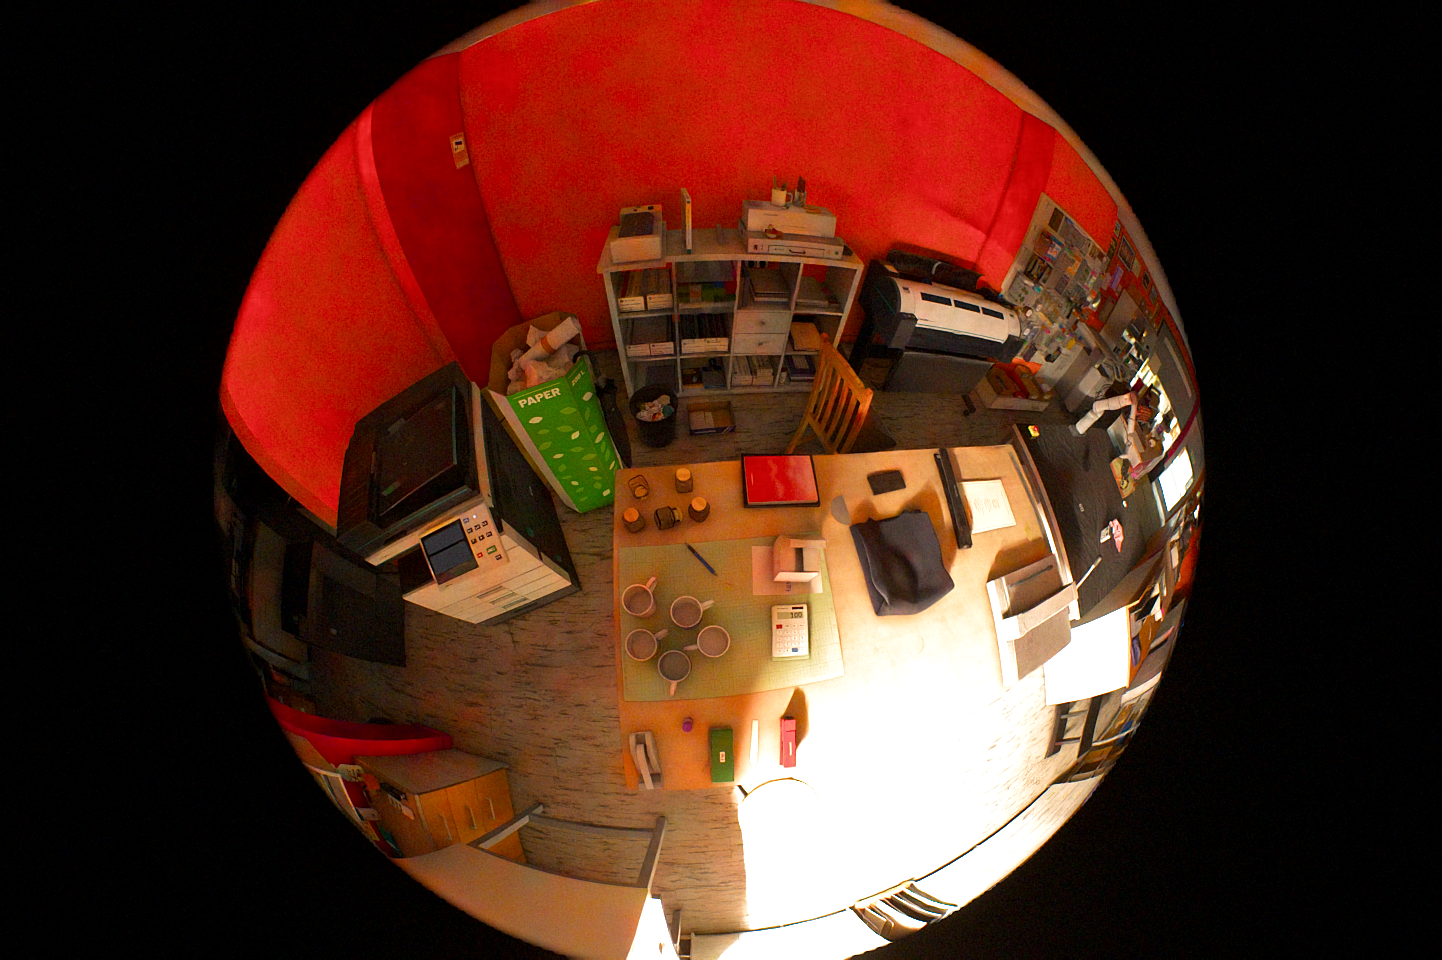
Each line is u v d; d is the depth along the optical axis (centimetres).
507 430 168.1
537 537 141.4
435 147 83.1
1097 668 93.6
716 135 142.9
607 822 119.5
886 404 262.0
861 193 174.6
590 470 178.8
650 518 109.4
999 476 119.8
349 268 72.6
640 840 114.7
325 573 99.4
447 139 88.8
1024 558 101.0
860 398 139.7
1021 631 76.0
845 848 107.6
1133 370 251.3
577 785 130.3
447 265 133.6
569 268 213.3
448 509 93.5
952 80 70.1
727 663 88.0
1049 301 175.4
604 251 160.5
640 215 159.8
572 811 120.8
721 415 250.0
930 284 192.8
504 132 112.7
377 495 83.4
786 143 147.3
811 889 91.1
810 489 111.7
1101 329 232.8
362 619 120.8
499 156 126.4
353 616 113.7
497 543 96.6
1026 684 146.1
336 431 90.5
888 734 75.5
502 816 97.8
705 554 103.6
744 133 142.0
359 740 61.5
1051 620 82.1
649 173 162.1
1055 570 92.0
